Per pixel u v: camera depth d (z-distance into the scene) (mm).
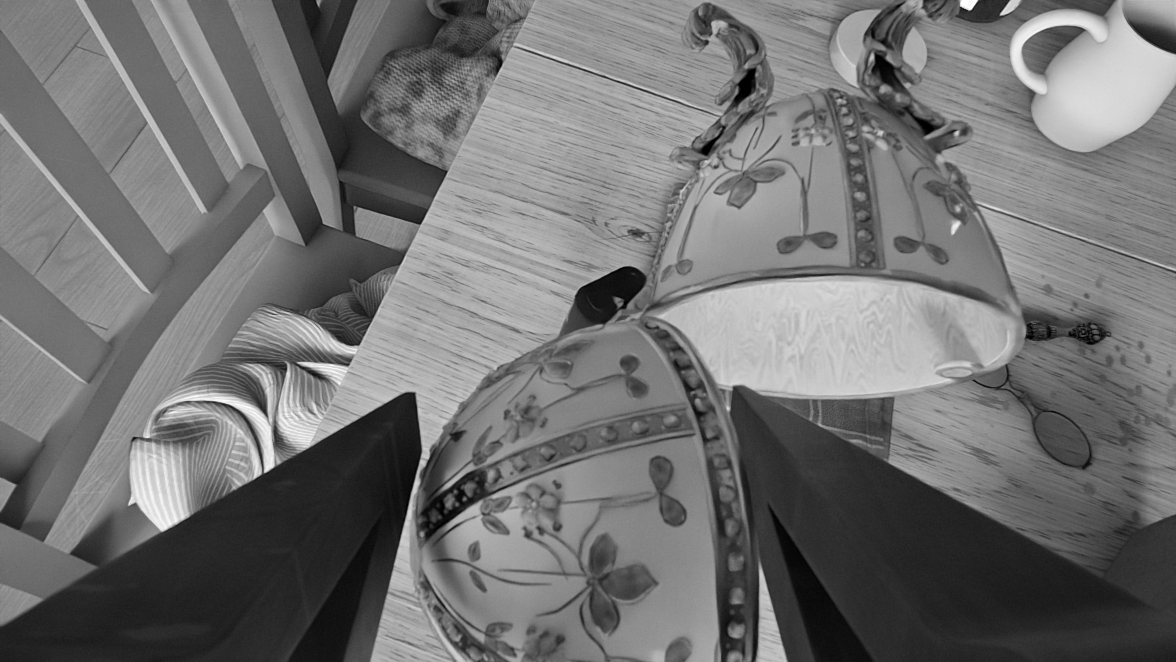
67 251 1318
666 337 118
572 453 103
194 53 635
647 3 642
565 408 107
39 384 1224
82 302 1284
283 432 662
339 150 888
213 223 719
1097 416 529
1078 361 545
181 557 79
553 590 99
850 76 623
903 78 155
